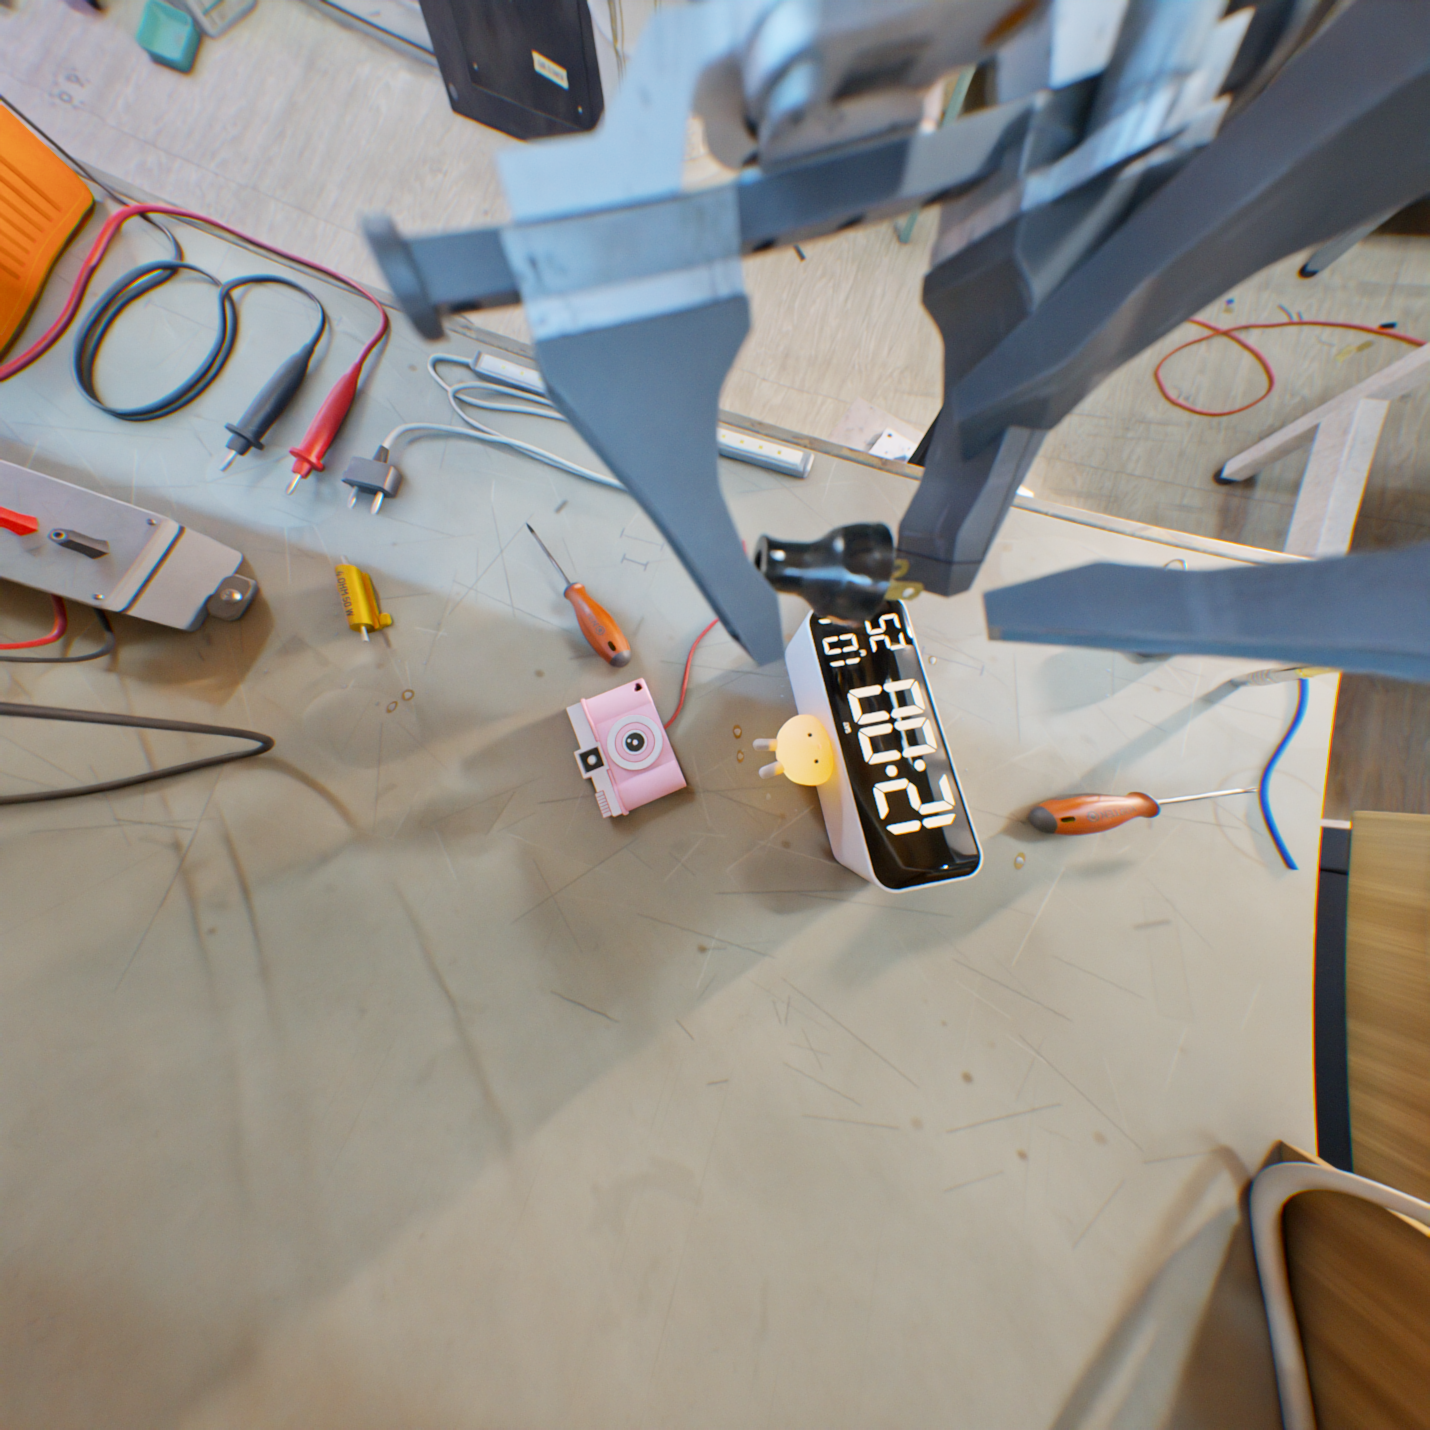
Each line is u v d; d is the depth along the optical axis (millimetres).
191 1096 264
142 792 294
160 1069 267
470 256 68
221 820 291
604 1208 254
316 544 326
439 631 314
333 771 296
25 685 306
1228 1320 250
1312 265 1314
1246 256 87
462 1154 258
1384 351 1292
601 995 272
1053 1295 250
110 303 353
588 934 278
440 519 330
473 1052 267
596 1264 250
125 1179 259
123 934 279
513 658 311
